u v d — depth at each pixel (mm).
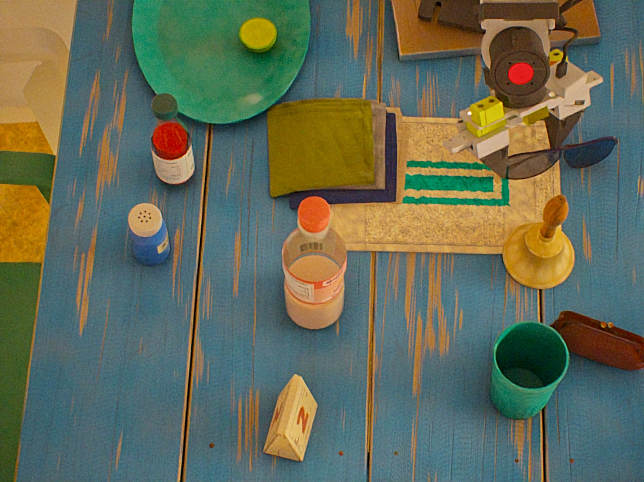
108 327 1795
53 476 1718
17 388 2110
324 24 1977
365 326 1799
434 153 1893
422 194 1869
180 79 1936
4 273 2181
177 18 1975
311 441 1739
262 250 1840
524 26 1678
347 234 1845
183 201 1866
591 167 1892
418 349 1787
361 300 1813
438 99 1931
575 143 1906
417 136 1903
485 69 1757
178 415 1750
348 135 1884
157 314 1803
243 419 1749
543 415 1761
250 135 1907
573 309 1811
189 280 1822
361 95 1933
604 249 1844
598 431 1747
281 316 1804
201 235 1862
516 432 1745
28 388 1762
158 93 1908
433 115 1921
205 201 1869
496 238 1845
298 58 1935
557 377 1696
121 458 1728
